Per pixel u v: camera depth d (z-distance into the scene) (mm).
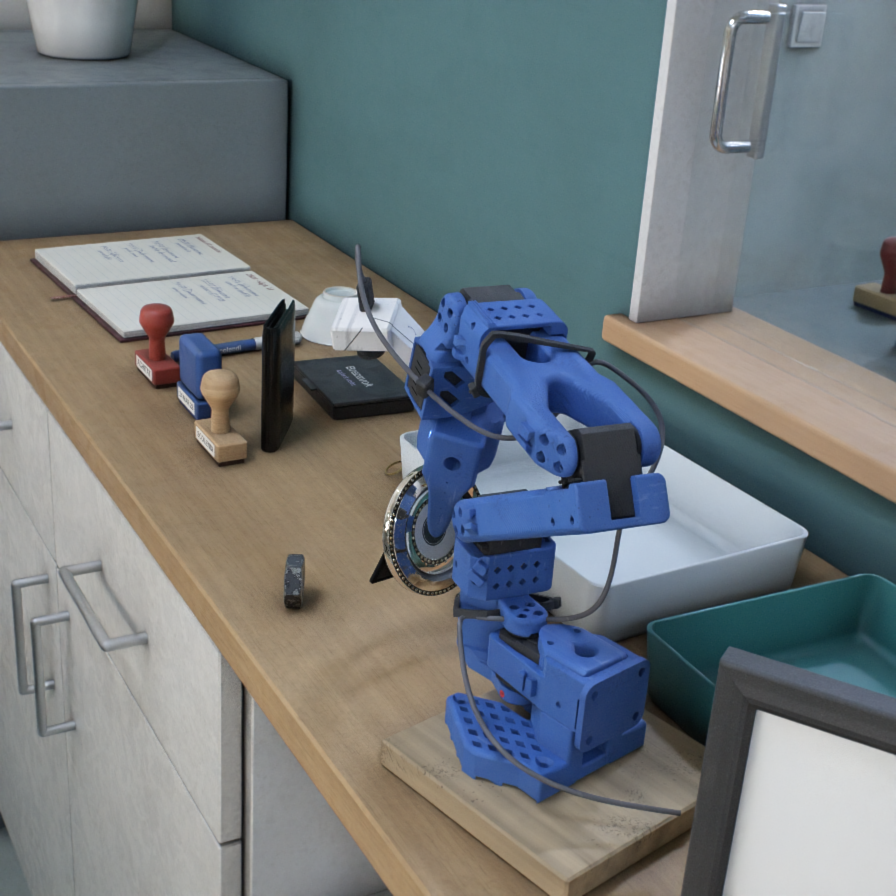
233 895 1034
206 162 1787
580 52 1240
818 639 924
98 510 1184
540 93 1305
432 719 798
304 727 814
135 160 1741
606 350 1271
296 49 1779
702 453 1169
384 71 1575
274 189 1847
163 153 1755
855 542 1026
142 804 1198
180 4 2135
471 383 733
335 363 1320
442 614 941
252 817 1001
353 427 1225
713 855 606
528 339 721
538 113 1313
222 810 998
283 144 1829
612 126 1214
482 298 760
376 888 1091
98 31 1822
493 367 715
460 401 792
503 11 1340
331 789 786
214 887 1036
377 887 1091
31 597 1510
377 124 1609
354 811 760
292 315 1176
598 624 903
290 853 1032
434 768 756
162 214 1785
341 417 1237
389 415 1256
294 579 921
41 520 1402
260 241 1751
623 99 1195
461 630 775
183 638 1013
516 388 692
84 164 1712
